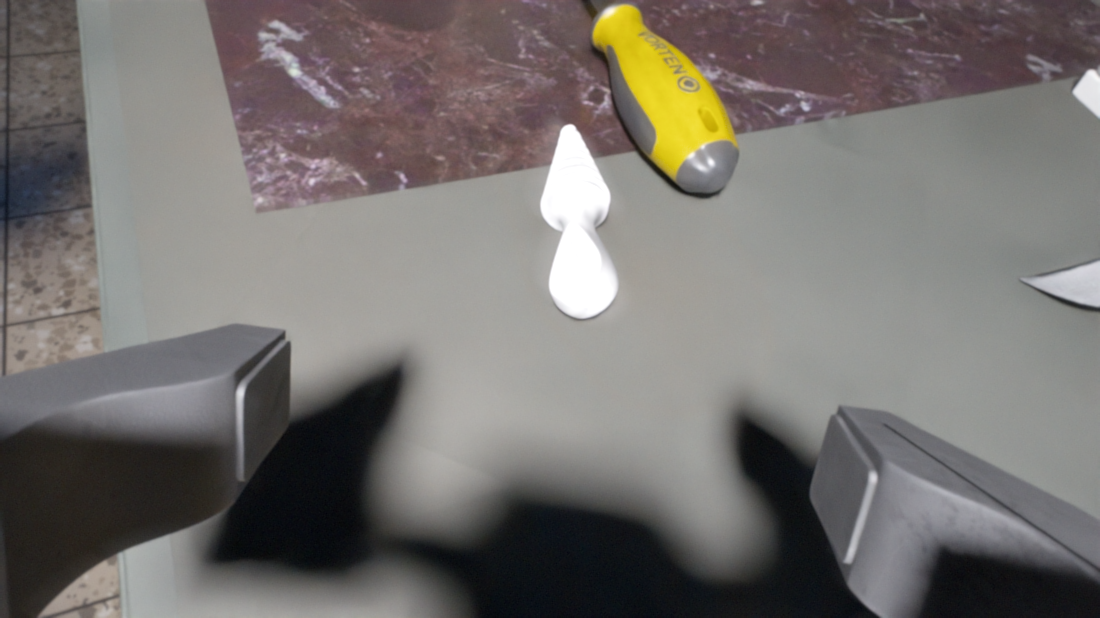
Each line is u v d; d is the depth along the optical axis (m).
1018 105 0.405
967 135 0.382
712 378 0.269
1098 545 0.092
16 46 1.710
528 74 0.363
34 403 0.092
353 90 0.339
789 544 0.234
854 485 0.115
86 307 1.308
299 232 0.288
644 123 0.314
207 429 0.107
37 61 1.687
